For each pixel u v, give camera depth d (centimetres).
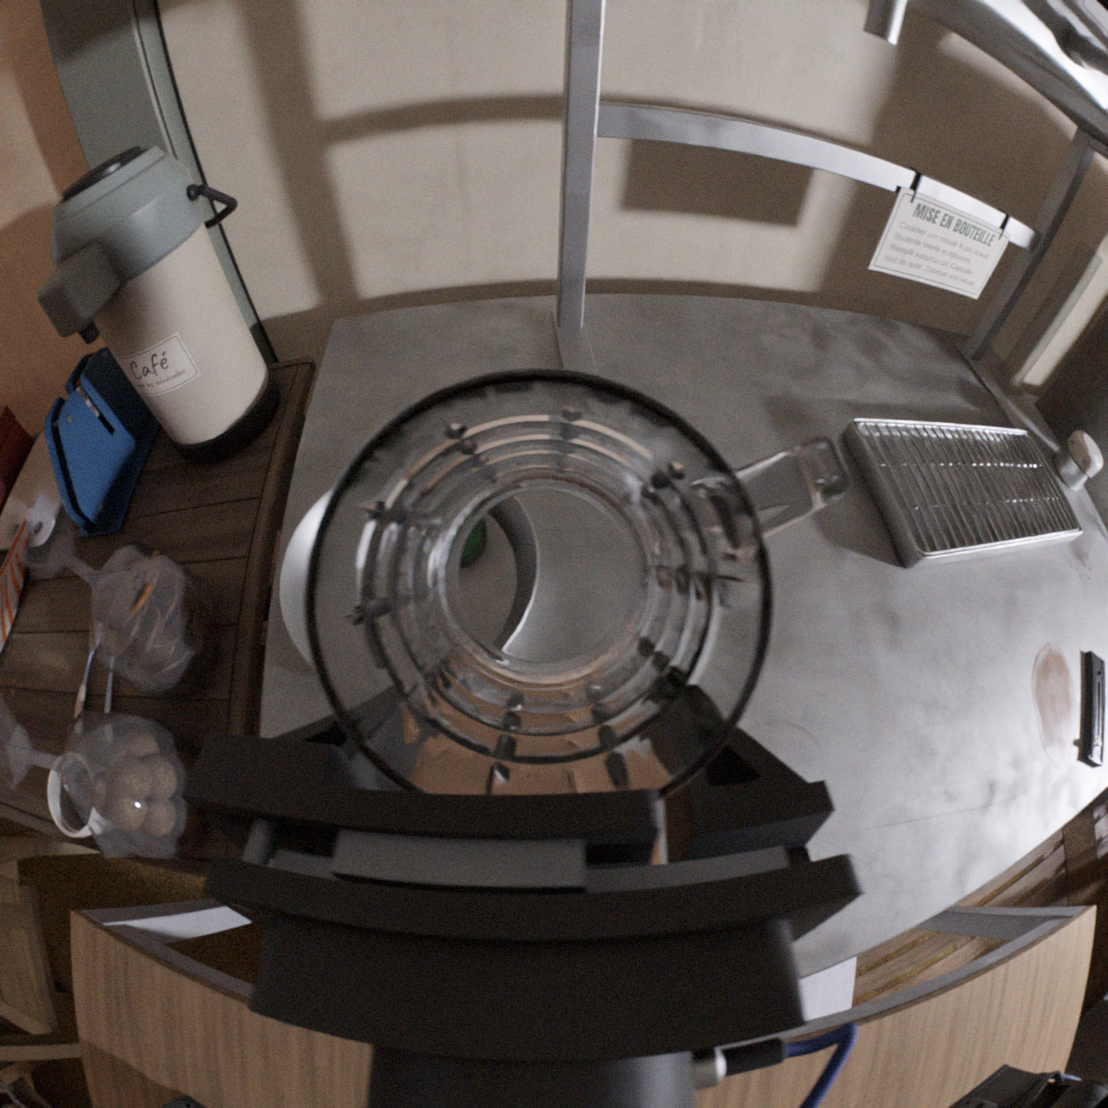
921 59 27.0
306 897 5.8
